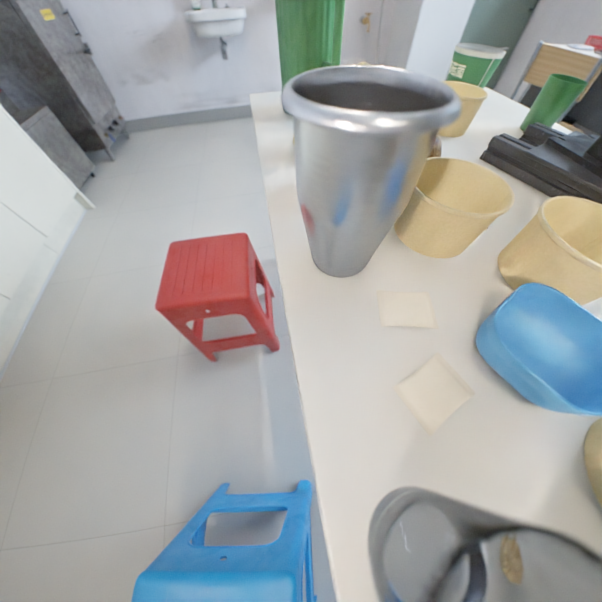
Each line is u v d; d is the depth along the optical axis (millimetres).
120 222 1446
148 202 1561
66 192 1321
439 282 241
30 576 562
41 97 1433
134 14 1593
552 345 192
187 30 1743
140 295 1122
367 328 213
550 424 164
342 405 177
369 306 226
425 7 1587
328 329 213
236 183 1669
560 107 402
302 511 507
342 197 140
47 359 937
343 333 210
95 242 1345
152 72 1916
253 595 291
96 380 890
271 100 571
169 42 1779
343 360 196
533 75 1102
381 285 240
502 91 2182
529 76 1120
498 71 2101
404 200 152
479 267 252
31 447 751
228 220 1432
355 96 165
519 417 168
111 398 852
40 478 701
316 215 164
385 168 121
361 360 196
